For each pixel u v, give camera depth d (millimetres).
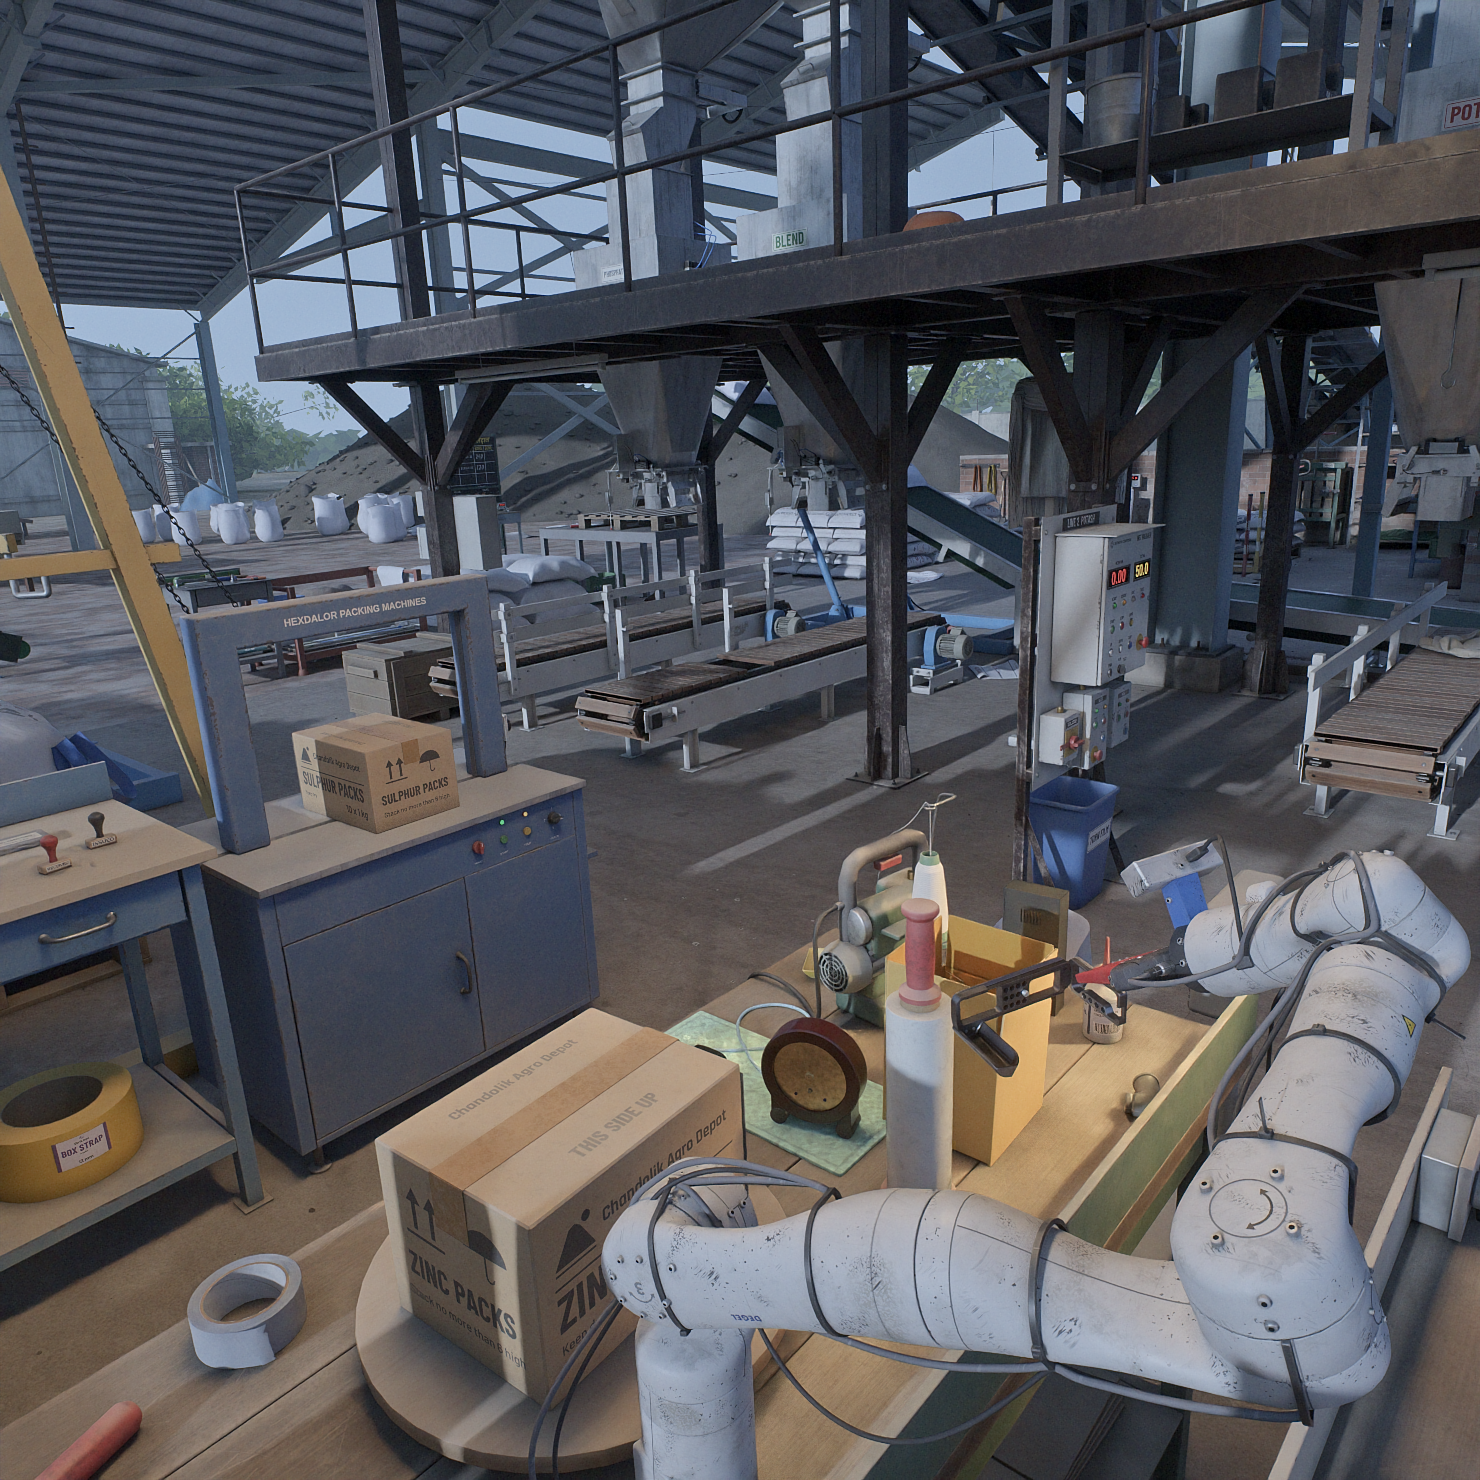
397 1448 1001
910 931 1181
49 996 3685
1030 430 5504
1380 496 7427
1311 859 4372
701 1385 813
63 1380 2151
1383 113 2947
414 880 2780
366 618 2834
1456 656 5710
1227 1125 1990
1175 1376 593
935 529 8747
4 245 2557
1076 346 4396
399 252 7148
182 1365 1103
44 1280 2416
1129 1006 1698
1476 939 3663
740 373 9215
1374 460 7393
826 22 6157
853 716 6855
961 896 4173
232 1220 2580
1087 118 4162
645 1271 774
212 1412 1047
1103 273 4259
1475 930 3725
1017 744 3806
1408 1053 667
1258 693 6881
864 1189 1314
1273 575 6717
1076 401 4262
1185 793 5197
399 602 2899
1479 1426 975
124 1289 2380
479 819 2881
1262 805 4994
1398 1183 1139
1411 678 5294
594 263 7255
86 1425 1039
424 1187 1011
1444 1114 1257
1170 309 5072
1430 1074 2937
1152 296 4161
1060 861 3979
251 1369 1094
